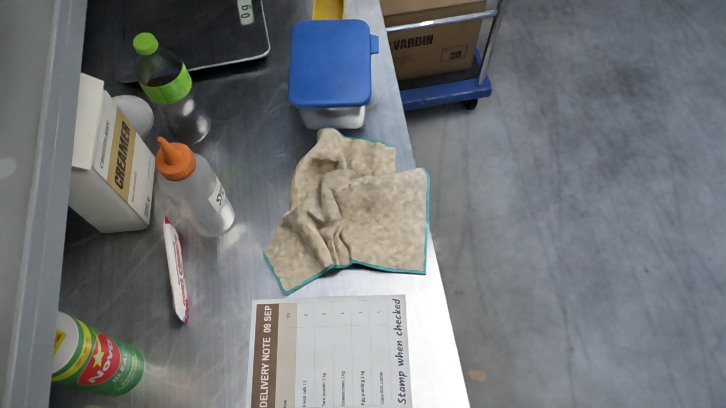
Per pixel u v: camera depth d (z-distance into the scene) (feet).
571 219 5.593
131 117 2.766
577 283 5.297
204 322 2.397
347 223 2.503
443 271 5.380
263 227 2.590
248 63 3.027
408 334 2.354
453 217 5.632
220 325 2.389
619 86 6.309
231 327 2.384
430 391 2.250
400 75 5.646
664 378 4.896
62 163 1.087
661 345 5.023
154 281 2.485
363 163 2.634
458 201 5.711
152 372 2.308
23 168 1.046
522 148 5.975
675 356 4.978
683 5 6.829
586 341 5.053
